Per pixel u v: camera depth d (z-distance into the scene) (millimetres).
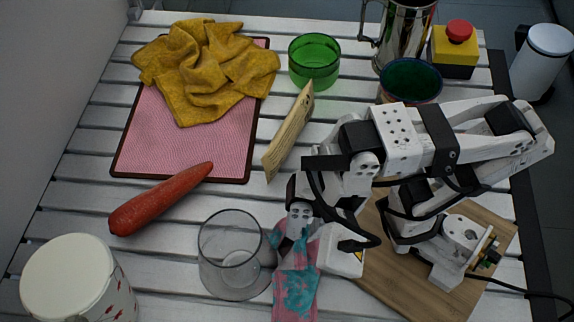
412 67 654
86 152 685
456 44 710
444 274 531
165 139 684
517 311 530
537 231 590
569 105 1852
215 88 698
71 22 671
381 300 536
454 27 696
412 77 669
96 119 715
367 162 348
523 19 2159
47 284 421
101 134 697
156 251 586
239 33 820
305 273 525
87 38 717
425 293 534
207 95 715
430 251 540
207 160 660
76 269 428
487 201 613
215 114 699
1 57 537
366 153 354
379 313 534
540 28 1710
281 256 567
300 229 461
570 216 1570
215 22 839
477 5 2227
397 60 643
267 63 748
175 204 624
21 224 599
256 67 746
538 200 1609
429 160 369
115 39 807
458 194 425
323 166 384
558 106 1851
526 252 574
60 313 407
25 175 599
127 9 841
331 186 380
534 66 1720
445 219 506
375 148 355
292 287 533
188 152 669
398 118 365
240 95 718
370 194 376
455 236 494
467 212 592
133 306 512
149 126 699
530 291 536
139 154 669
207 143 677
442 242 510
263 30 823
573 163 1693
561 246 1509
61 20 646
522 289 534
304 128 693
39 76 609
